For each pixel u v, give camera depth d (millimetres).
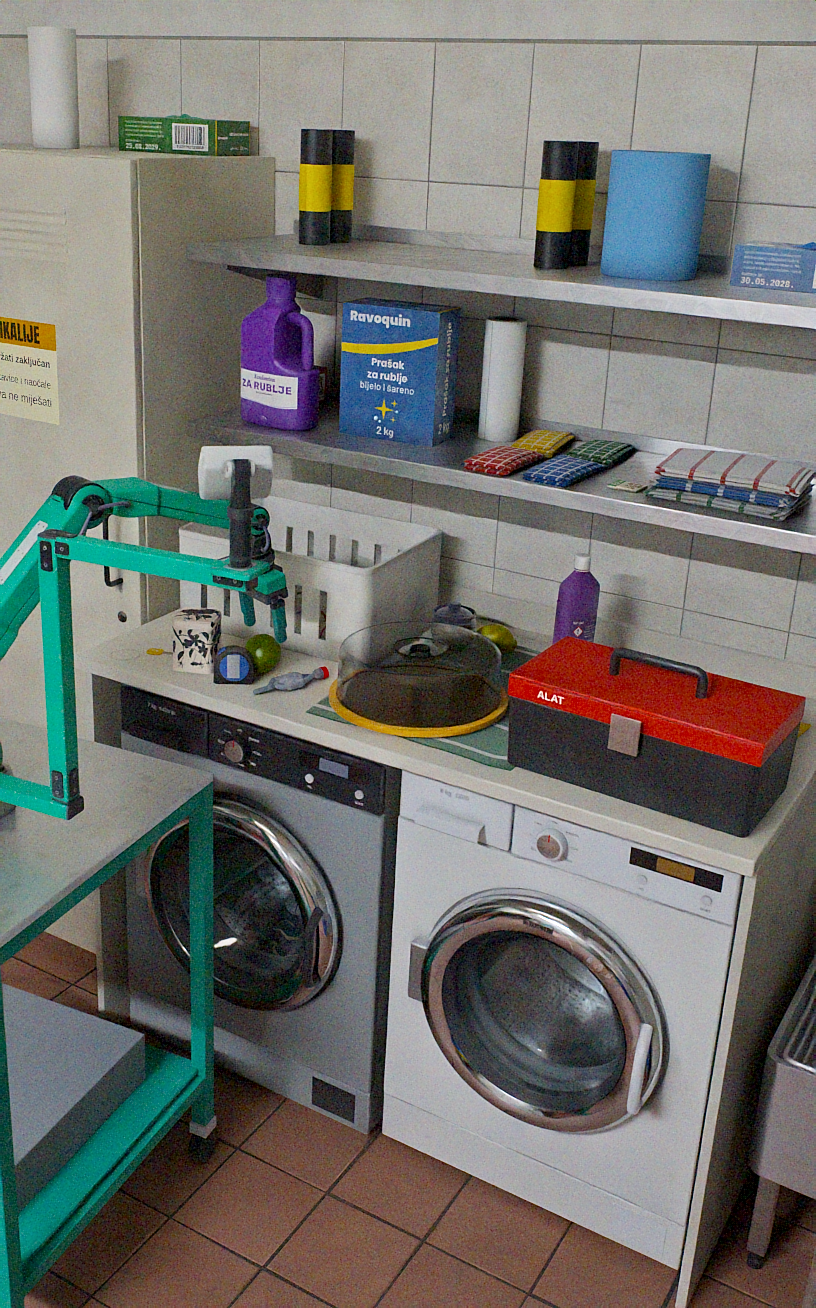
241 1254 2323
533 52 2405
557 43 2377
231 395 2788
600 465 2337
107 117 2936
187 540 2623
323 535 2841
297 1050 2611
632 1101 2134
